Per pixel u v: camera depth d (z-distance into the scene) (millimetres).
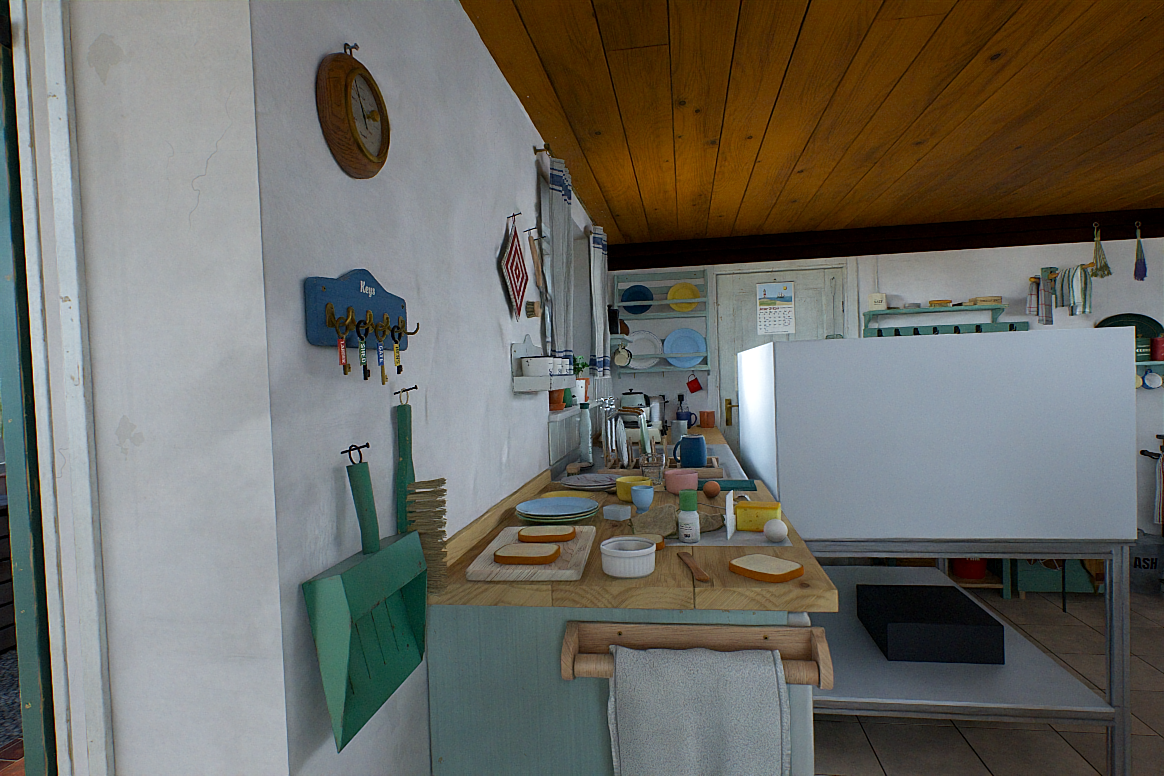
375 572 788
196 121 690
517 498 1592
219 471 701
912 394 1816
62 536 735
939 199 3063
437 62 1200
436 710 1060
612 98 1804
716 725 918
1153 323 3391
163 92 695
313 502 760
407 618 931
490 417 1457
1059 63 1689
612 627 998
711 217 3259
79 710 740
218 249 692
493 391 1485
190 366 702
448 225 1228
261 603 699
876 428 1835
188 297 699
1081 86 1838
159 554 716
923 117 2028
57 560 738
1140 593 3246
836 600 944
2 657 2968
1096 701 1818
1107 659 1804
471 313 1347
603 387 3422
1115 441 1741
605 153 2253
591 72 1644
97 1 703
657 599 984
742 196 2883
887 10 1405
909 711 1869
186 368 703
